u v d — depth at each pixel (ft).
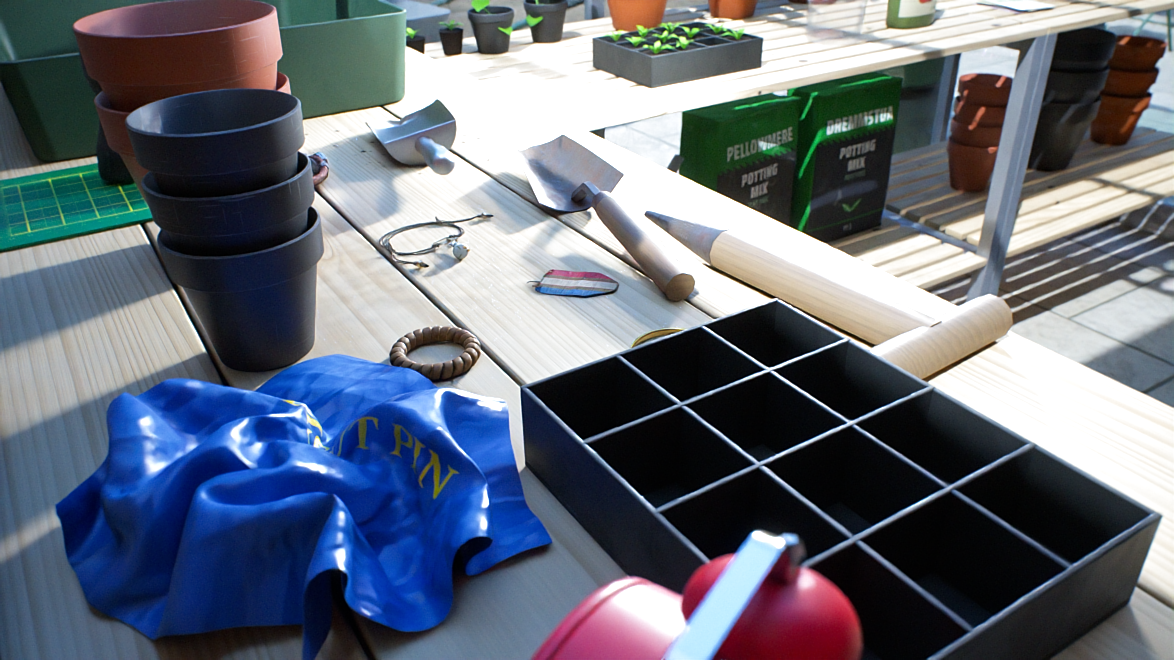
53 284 2.145
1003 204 6.154
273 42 2.067
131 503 1.260
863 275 2.112
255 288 1.651
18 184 2.703
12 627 1.236
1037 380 1.718
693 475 1.412
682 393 1.646
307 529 1.197
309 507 1.189
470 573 1.296
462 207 2.517
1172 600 1.244
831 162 6.254
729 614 0.601
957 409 1.387
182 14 2.232
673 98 4.369
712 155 5.652
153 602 1.254
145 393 1.459
